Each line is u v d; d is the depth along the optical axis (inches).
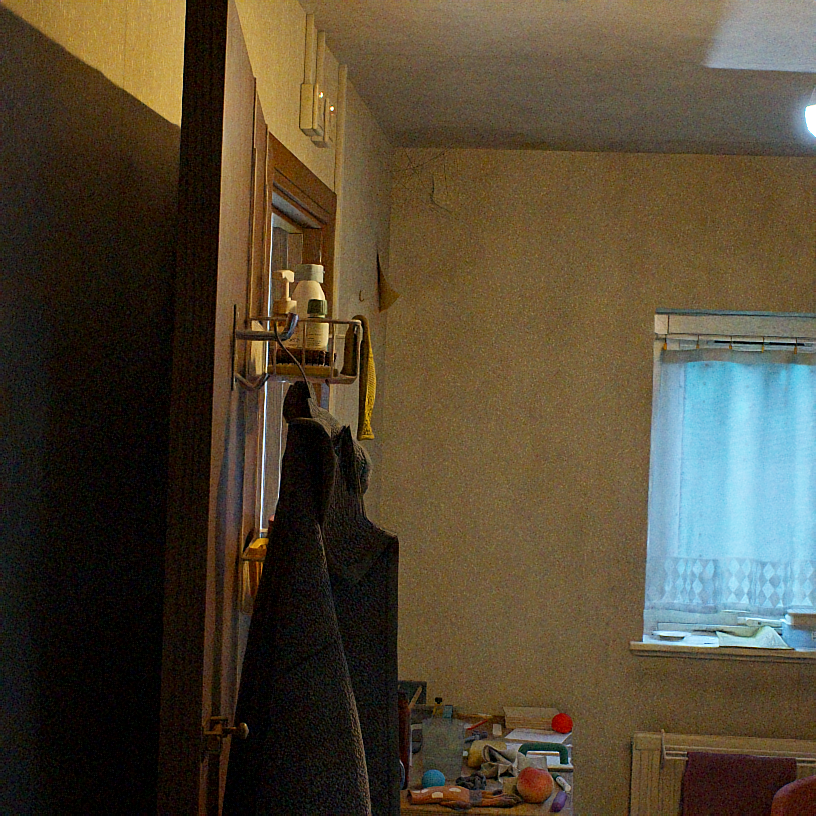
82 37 66.36
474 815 135.71
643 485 178.93
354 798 61.19
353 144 149.04
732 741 175.58
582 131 166.71
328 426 61.78
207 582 54.36
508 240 180.36
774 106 149.38
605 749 179.27
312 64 120.90
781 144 169.87
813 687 177.17
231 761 63.47
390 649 63.55
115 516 74.02
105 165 70.36
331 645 61.52
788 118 155.05
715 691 178.16
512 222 180.32
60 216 64.42
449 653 180.90
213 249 53.88
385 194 175.93
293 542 62.02
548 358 179.93
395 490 181.49
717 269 178.21
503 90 146.83
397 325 181.50
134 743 78.78
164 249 81.17
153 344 79.71
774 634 179.26
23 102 59.56
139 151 75.79
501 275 180.43
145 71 76.28
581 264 179.60
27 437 61.45
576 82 142.02
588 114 157.07
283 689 61.16
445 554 180.96
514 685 180.22
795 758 168.97
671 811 176.52
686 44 125.83
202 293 53.87
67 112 64.79
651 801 176.49
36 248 61.67
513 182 180.32
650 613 185.85
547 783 138.61
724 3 112.86
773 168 177.66
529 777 138.56
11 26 57.96
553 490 179.85
